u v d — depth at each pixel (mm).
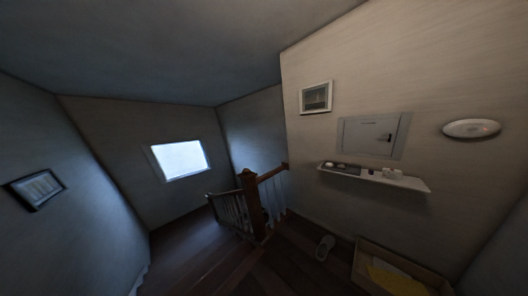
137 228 1861
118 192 1829
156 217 2308
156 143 2166
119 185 1906
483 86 422
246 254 1069
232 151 3055
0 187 598
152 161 2157
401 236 746
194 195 2784
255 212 900
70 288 674
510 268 440
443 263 655
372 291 681
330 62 692
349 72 651
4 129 740
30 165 786
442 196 575
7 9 482
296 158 1100
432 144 542
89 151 1590
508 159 436
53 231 729
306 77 807
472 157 485
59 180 906
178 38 683
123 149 1891
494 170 462
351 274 769
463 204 541
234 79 1307
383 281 741
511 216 462
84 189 1158
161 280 1116
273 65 1050
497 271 477
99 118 1690
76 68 927
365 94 637
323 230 1127
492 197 485
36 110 1058
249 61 964
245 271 840
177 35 661
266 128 1934
